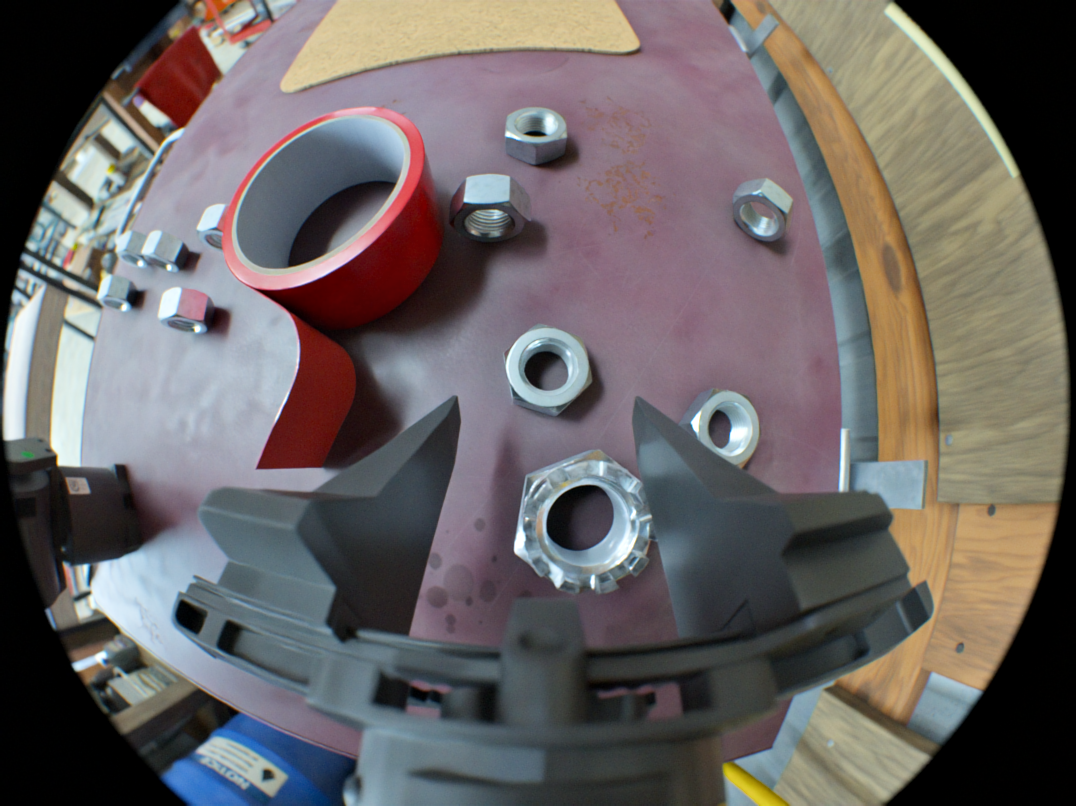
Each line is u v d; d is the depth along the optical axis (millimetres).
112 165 769
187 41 525
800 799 129
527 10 197
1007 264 78
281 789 432
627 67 191
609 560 126
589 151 176
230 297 157
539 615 51
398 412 153
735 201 160
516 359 142
